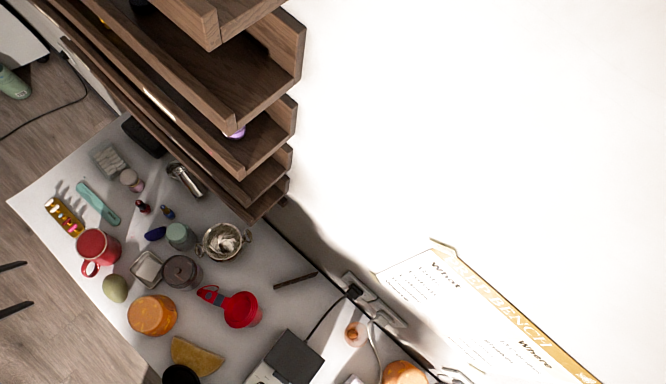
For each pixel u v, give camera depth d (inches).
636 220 8.28
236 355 34.64
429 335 27.71
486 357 22.22
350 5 9.95
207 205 39.49
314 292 37.92
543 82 7.66
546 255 11.61
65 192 37.47
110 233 36.80
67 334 58.99
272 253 38.69
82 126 72.97
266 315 36.38
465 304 18.58
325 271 37.96
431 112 10.70
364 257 25.16
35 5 23.02
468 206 12.71
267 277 37.72
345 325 37.22
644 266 9.06
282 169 21.87
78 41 22.19
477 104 9.36
